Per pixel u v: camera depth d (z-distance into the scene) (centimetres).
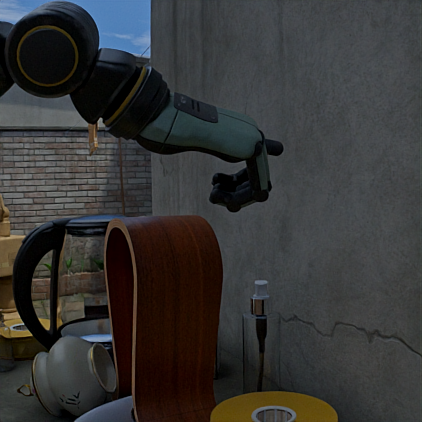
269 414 51.6
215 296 54.4
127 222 53.7
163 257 51.4
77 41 33.6
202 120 40.0
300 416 49.1
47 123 667.3
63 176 563.0
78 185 571.5
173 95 41.0
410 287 45.9
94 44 35.5
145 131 38.7
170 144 39.2
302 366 64.0
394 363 47.9
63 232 70.5
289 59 64.4
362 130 51.8
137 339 51.4
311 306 61.9
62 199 563.3
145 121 38.1
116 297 61.7
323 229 59.1
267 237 71.9
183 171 103.8
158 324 52.0
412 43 44.0
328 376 58.6
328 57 56.5
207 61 90.1
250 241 76.9
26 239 68.9
